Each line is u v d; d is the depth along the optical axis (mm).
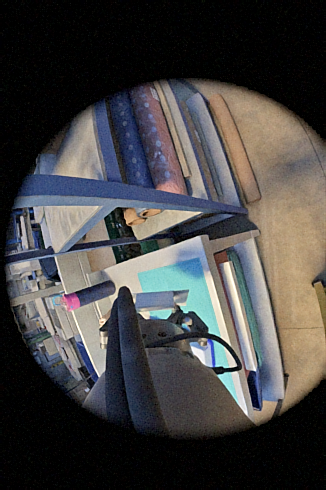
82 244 655
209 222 1056
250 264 850
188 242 386
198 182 594
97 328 663
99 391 70
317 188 782
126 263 556
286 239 934
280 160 856
